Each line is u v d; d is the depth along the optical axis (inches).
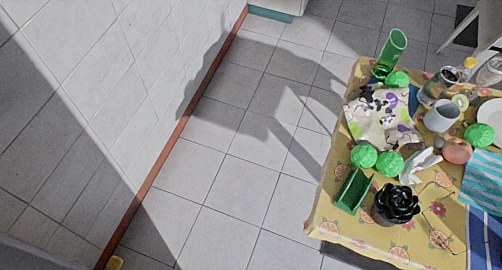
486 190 39.11
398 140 41.77
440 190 39.44
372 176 36.54
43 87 36.47
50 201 43.28
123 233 66.63
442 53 90.61
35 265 11.64
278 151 75.67
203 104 82.46
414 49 91.43
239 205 69.24
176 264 63.48
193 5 64.29
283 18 96.04
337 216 37.90
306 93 84.05
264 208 68.89
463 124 43.91
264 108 81.77
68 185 45.68
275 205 69.21
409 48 91.63
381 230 37.09
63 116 40.70
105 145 50.99
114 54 46.22
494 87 84.57
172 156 75.13
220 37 83.82
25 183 38.35
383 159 38.69
